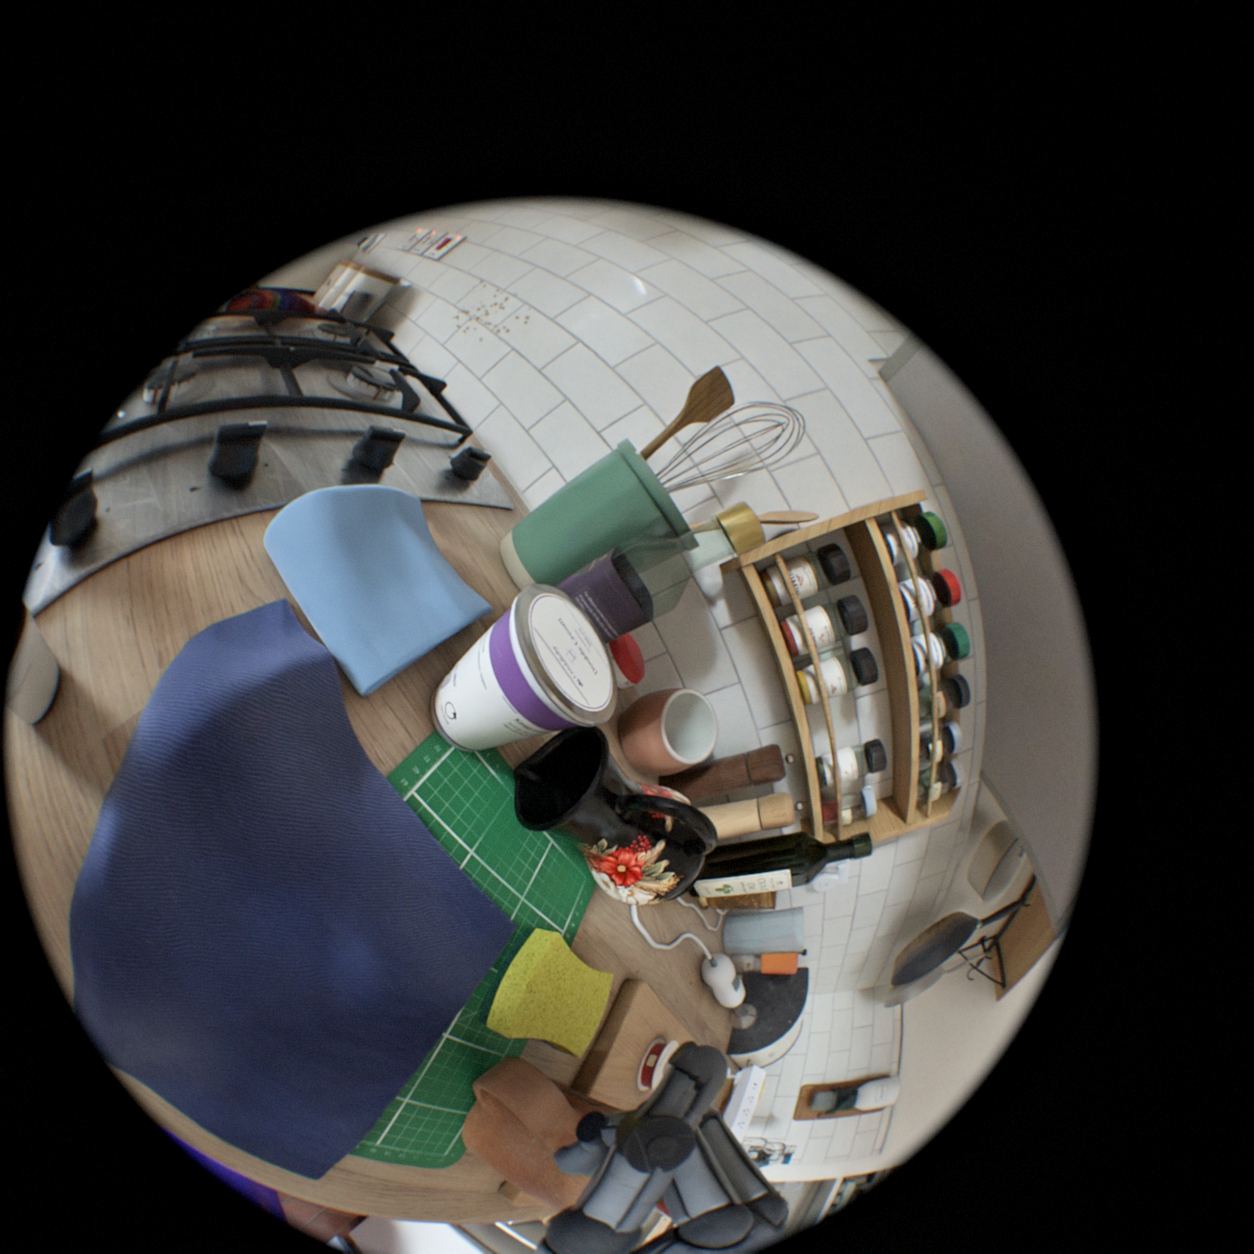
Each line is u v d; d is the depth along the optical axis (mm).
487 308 162
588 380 225
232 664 85
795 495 213
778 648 264
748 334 100
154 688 64
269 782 98
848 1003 487
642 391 214
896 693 230
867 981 468
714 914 483
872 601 216
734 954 529
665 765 324
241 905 77
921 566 158
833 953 490
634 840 182
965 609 135
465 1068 117
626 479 189
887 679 247
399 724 164
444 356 239
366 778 140
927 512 106
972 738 182
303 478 125
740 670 356
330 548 114
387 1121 70
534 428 292
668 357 169
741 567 245
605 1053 179
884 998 398
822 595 257
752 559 231
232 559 96
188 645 74
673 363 173
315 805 115
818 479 187
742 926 586
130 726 52
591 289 113
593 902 245
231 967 62
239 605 101
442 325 192
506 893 183
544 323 174
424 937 132
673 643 382
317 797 116
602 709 142
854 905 410
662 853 185
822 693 259
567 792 220
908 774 233
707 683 386
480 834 182
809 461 180
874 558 170
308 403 104
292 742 108
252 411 77
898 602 168
